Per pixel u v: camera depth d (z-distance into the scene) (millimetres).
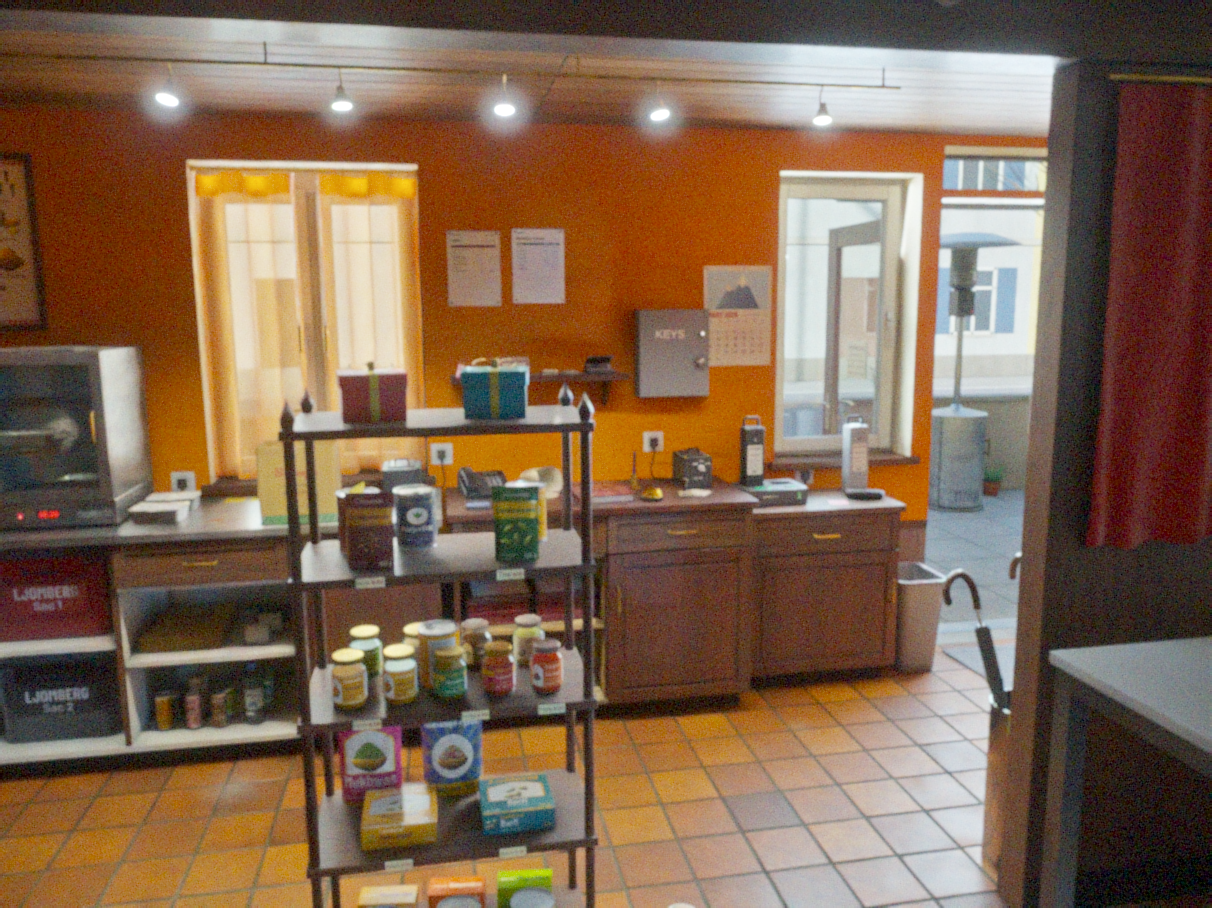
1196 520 2255
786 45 1910
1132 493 2211
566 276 3729
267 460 3221
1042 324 2211
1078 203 2103
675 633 3494
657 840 2742
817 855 2661
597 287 3759
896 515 3743
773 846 2706
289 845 2731
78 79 2877
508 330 3719
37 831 2816
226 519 3214
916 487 4162
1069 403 2178
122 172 3375
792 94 3159
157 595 3491
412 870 2607
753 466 3780
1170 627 2329
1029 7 1989
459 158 3583
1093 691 1734
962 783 3053
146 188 3397
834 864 2619
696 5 1860
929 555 5841
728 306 3869
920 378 4083
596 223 3718
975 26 1974
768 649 3731
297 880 2563
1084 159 2089
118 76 2842
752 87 3053
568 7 1816
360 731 2115
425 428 1792
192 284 3476
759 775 3118
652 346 3744
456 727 2158
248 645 3267
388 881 2556
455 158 3580
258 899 2483
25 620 3111
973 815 2861
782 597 3707
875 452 4238
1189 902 2438
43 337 3411
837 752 3273
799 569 3707
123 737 3217
